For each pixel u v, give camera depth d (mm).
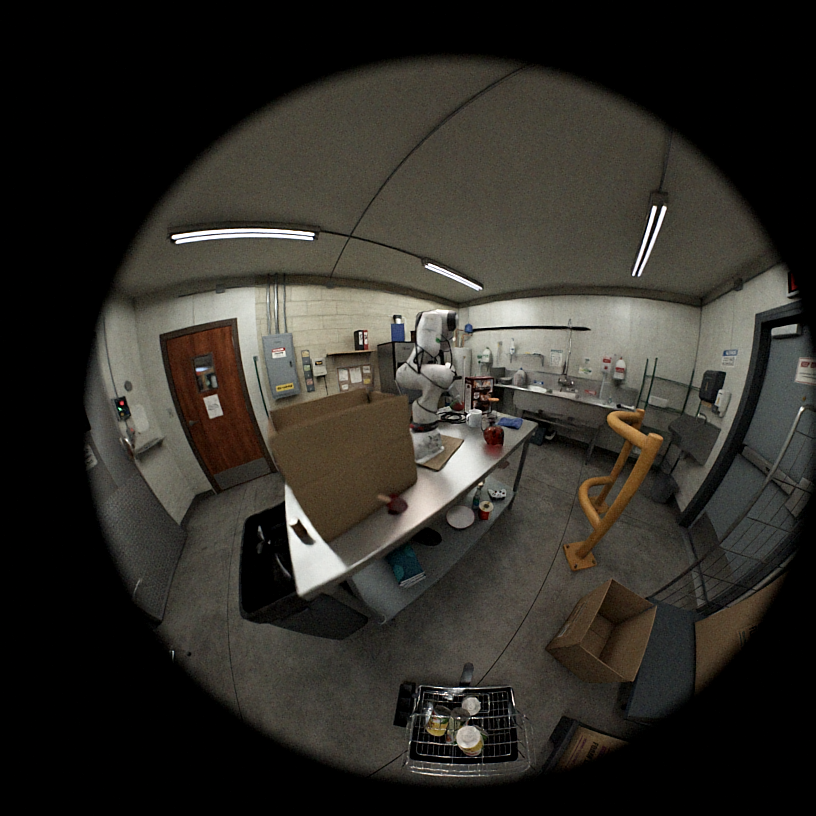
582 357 2146
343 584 652
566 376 2305
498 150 288
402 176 464
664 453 1504
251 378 1285
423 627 587
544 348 2525
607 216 518
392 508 413
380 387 2697
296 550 283
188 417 730
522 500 1554
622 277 1184
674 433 1022
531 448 2515
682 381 1175
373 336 2354
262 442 1511
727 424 484
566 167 289
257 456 1482
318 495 302
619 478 1649
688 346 1003
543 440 2588
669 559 578
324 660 296
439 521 1095
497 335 3044
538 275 1778
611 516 703
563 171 322
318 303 1624
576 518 1254
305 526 357
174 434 590
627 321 1522
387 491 478
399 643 487
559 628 501
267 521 515
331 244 986
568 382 2362
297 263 1076
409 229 1017
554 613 593
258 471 1502
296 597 262
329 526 328
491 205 732
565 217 689
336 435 324
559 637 418
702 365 850
